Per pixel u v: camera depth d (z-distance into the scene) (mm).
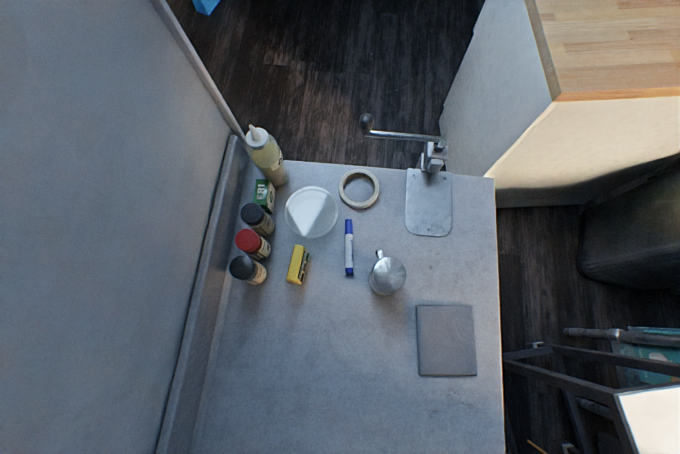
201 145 560
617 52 836
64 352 325
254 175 745
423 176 740
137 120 398
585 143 1058
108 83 350
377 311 654
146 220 432
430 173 742
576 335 1418
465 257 688
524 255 1617
